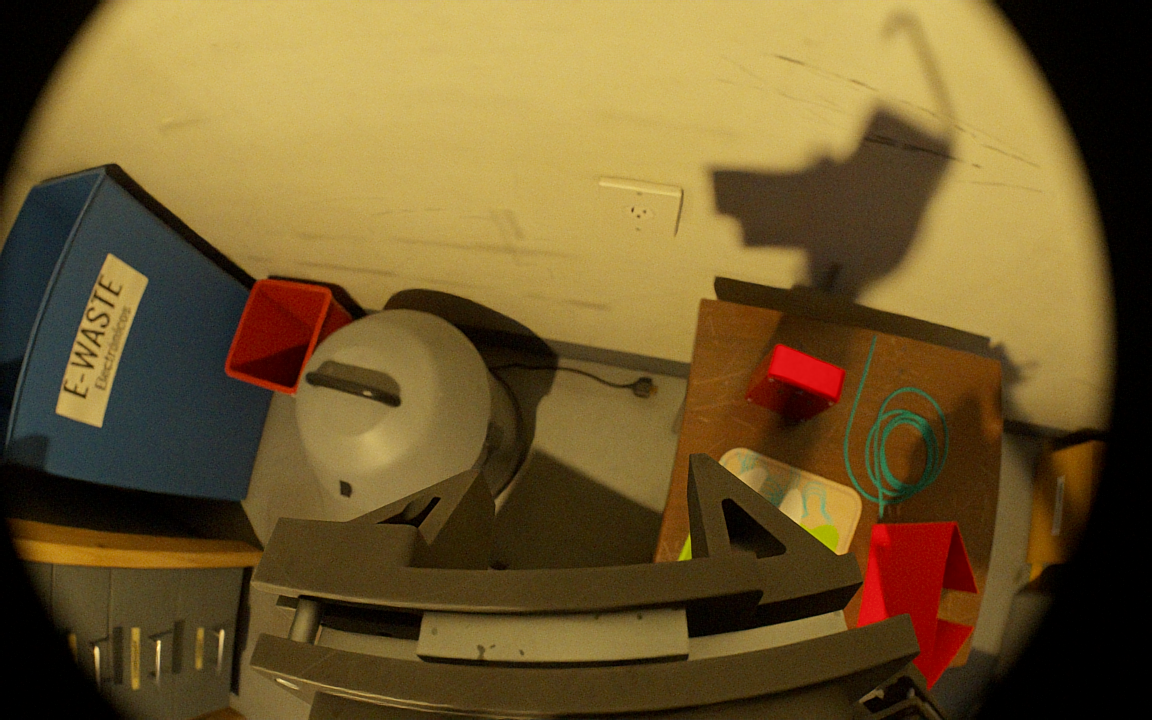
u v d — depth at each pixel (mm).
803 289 598
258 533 1082
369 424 655
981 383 454
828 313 639
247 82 411
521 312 929
